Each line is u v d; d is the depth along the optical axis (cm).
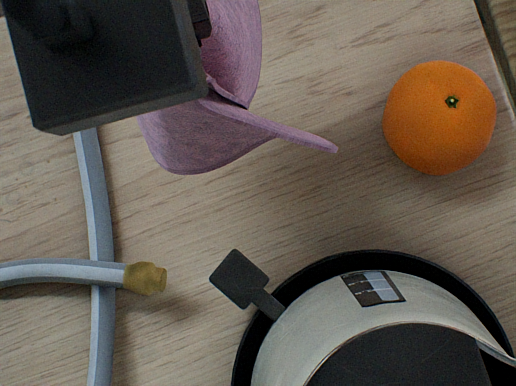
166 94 27.6
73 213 73.9
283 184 74.0
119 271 70.3
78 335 73.6
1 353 73.6
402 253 71.6
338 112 74.1
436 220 73.9
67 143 74.1
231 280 69.7
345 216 73.9
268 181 74.0
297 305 67.6
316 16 74.4
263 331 72.0
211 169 56.0
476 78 70.7
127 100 27.6
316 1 74.4
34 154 74.0
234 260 69.7
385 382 51.4
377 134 74.1
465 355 51.7
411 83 70.2
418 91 69.8
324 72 74.2
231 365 73.6
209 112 43.0
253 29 56.4
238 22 51.1
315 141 49.7
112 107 27.7
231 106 45.1
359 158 74.0
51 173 74.0
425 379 51.4
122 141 74.1
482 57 74.3
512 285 73.8
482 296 73.7
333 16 74.4
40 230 73.9
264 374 64.0
